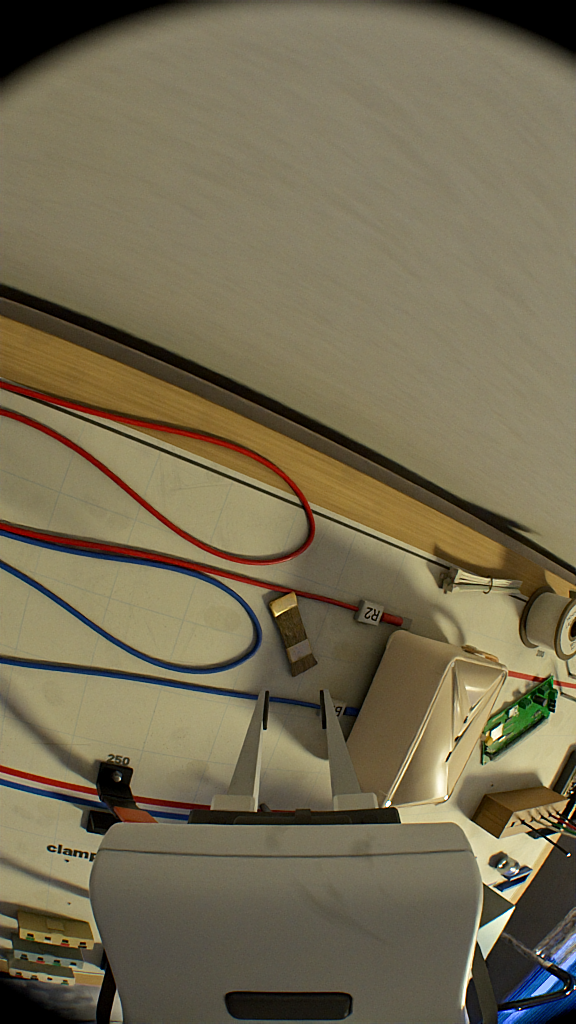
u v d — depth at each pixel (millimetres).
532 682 509
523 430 238
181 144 105
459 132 77
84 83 76
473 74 58
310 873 60
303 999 52
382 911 56
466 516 444
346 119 84
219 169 116
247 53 66
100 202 145
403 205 112
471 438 284
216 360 310
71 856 289
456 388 224
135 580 297
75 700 286
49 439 261
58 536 270
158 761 317
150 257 186
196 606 318
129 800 284
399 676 359
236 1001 52
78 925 287
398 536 387
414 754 333
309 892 58
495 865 569
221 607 326
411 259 137
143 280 212
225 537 322
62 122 94
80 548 279
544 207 90
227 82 77
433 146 85
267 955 54
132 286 223
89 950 298
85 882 296
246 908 56
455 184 96
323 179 111
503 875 593
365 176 104
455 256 127
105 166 120
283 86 76
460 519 441
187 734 326
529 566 472
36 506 263
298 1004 52
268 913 56
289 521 341
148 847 65
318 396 316
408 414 287
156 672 310
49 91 78
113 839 66
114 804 266
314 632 362
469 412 246
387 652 377
